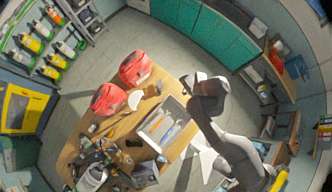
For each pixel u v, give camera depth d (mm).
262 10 793
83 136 704
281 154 723
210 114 401
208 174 744
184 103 803
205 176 740
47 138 1452
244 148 248
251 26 908
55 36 954
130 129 757
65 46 1317
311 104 657
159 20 1978
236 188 240
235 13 1141
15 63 575
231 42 1255
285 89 936
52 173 1293
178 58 1827
